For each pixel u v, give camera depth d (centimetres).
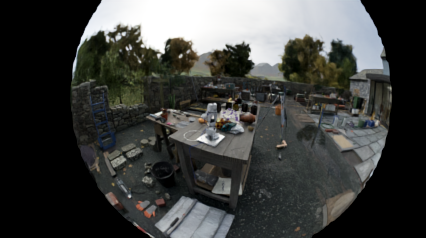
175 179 108.4
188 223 44.5
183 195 86.1
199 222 48.9
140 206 42.3
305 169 124.8
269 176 125.5
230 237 37.1
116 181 49.5
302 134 243.6
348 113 366.0
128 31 1405.8
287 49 1554.7
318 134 231.1
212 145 67.9
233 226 52.3
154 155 144.2
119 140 143.4
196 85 550.8
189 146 67.7
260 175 129.4
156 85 315.5
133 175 84.3
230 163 65.7
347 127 229.1
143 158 127.4
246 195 95.8
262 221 55.7
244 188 107.3
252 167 147.5
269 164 151.7
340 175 78.7
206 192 84.5
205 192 84.3
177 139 71.5
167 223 35.4
